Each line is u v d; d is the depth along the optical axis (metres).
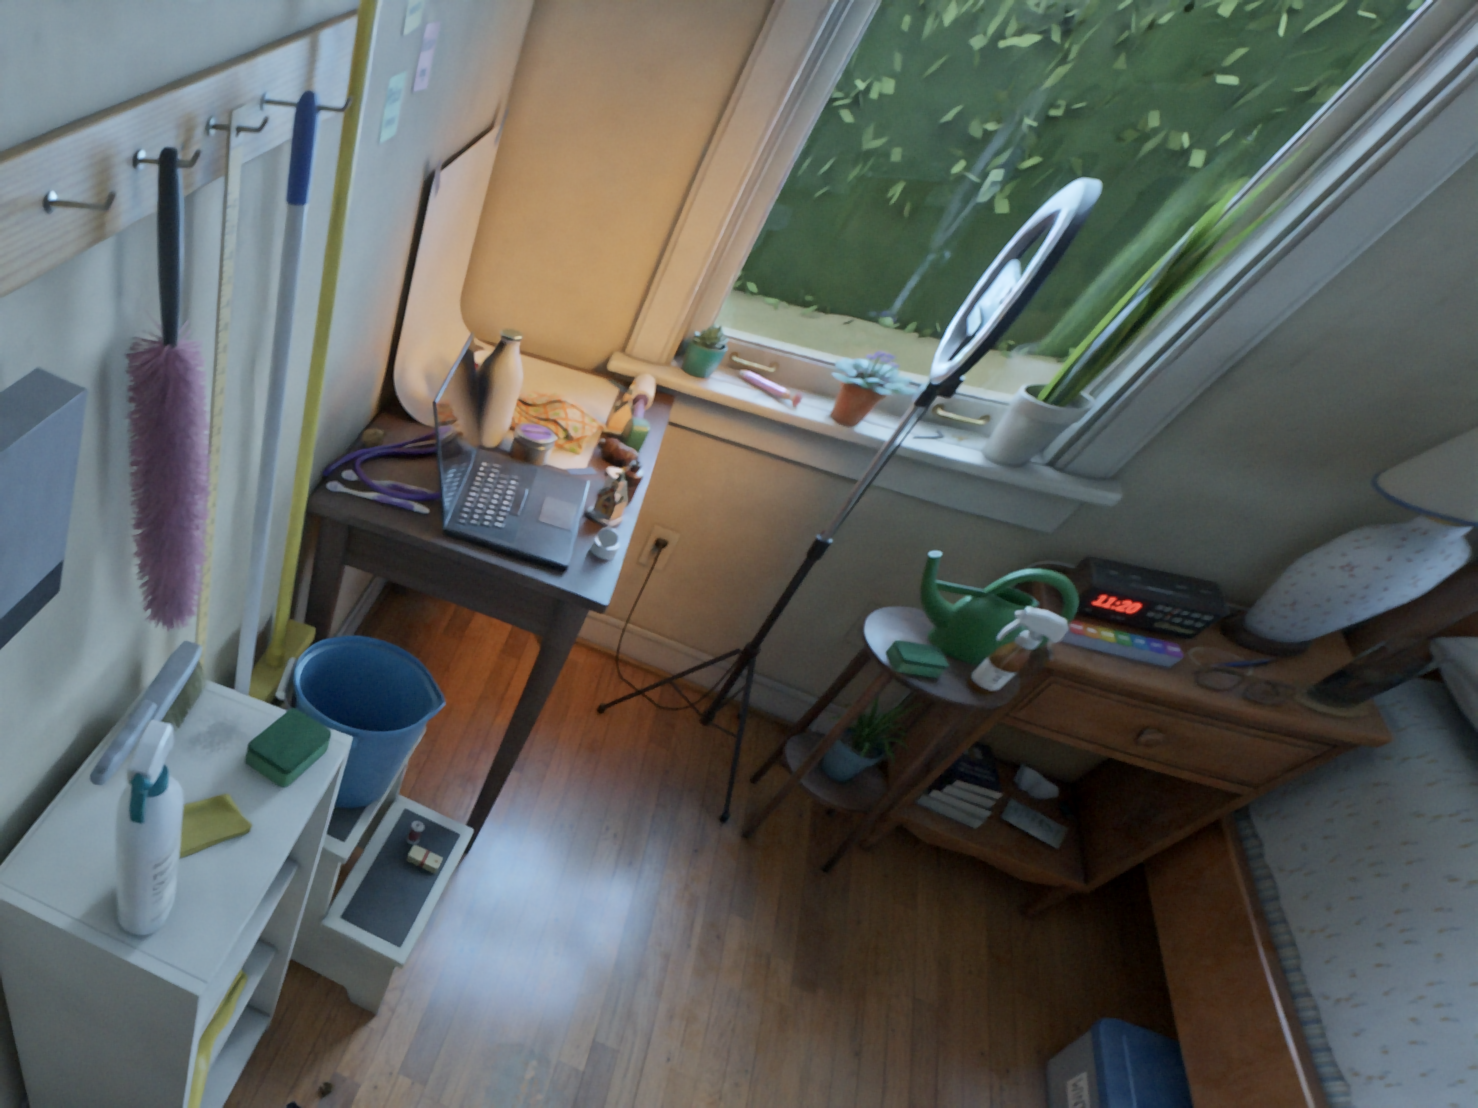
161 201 0.704
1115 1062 1.583
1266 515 1.569
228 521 1.301
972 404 1.701
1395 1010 1.297
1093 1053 1.614
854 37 1.454
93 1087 1.307
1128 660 1.553
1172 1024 1.792
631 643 2.405
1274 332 1.426
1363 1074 1.296
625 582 2.303
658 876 2.022
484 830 2.095
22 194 0.599
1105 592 1.585
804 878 2.021
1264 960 1.466
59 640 1.001
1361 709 1.459
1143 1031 1.621
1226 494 1.571
